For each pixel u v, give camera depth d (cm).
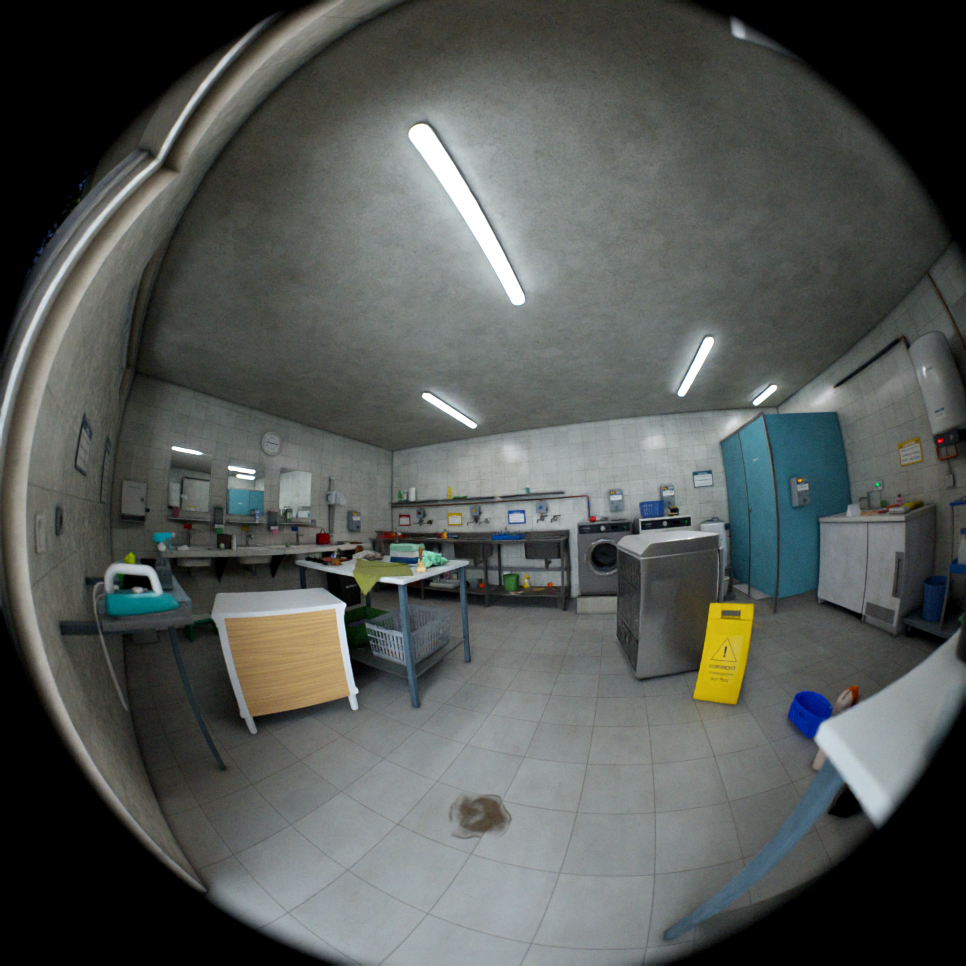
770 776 36.8
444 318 174.3
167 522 154.2
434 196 83.6
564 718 124.1
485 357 228.9
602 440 392.6
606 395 309.8
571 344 210.7
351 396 278.0
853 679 51.3
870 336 92.0
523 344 211.3
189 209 36.9
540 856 37.4
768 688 92.2
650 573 159.0
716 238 89.4
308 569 322.8
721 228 82.0
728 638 114.8
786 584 181.1
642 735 96.5
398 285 137.9
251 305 118.2
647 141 49.8
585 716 123.1
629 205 84.9
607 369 249.7
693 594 151.2
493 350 218.7
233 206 51.4
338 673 123.2
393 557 206.7
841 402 159.4
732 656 108.3
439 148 57.6
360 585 153.2
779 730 58.1
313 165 52.0
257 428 268.3
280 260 95.3
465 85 33.1
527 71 27.5
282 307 130.5
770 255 84.5
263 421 276.4
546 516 401.4
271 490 285.0
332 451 385.7
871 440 120.6
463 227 103.2
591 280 139.9
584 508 390.5
